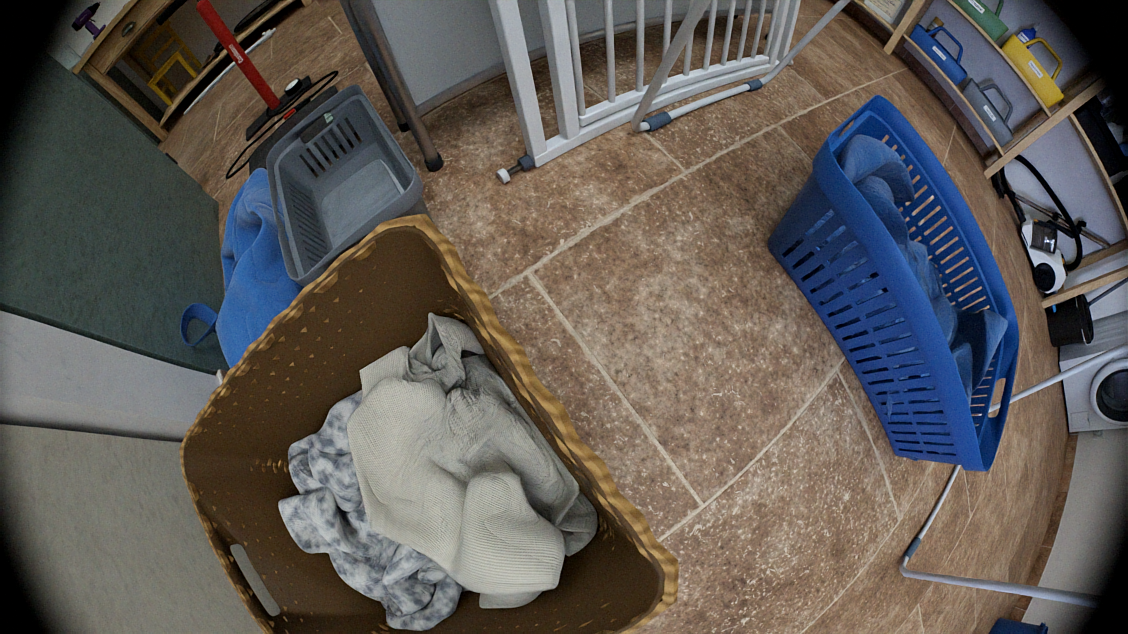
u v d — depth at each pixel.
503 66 0.463
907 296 0.291
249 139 0.666
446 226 0.563
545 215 0.563
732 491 0.472
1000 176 0.580
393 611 0.371
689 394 0.503
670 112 0.586
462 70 0.433
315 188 0.592
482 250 0.553
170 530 0.182
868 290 0.368
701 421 0.495
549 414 0.247
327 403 0.415
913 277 0.267
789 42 0.565
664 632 0.423
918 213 0.427
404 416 0.398
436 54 0.377
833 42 0.753
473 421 0.420
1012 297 0.522
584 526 0.386
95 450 0.106
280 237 0.400
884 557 0.413
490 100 0.624
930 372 0.300
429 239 0.275
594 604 0.264
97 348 0.141
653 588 0.228
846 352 0.494
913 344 0.320
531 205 0.567
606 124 0.575
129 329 0.220
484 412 0.424
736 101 0.624
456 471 0.401
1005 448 0.411
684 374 0.509
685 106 0.590
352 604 0.365
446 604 0.365
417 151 0.601
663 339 0.520
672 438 0.492
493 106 0.619
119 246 0.208
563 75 0.435
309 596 0.305
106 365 0.154
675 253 0.546
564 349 0.520
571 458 0.242
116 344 0.187
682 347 0.517
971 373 0.334
